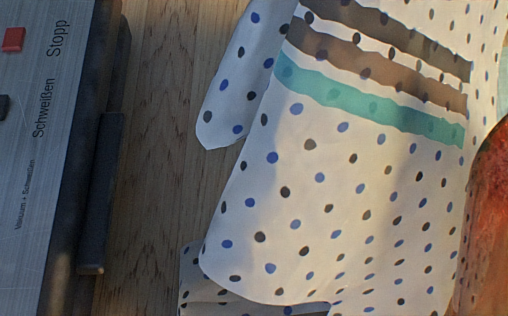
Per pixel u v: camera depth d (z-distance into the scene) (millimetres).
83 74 635
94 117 620
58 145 600
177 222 641
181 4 770
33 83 637
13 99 631
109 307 610
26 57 653
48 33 664
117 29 691
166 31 754
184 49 739
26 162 596
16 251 556
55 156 595
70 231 563
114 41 681
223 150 672
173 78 722
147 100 713
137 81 726
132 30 761
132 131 697
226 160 666
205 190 654
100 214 584
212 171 662
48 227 562
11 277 545
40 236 559
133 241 638
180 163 671
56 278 542
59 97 625
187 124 692
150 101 712
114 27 682
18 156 600
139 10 774
